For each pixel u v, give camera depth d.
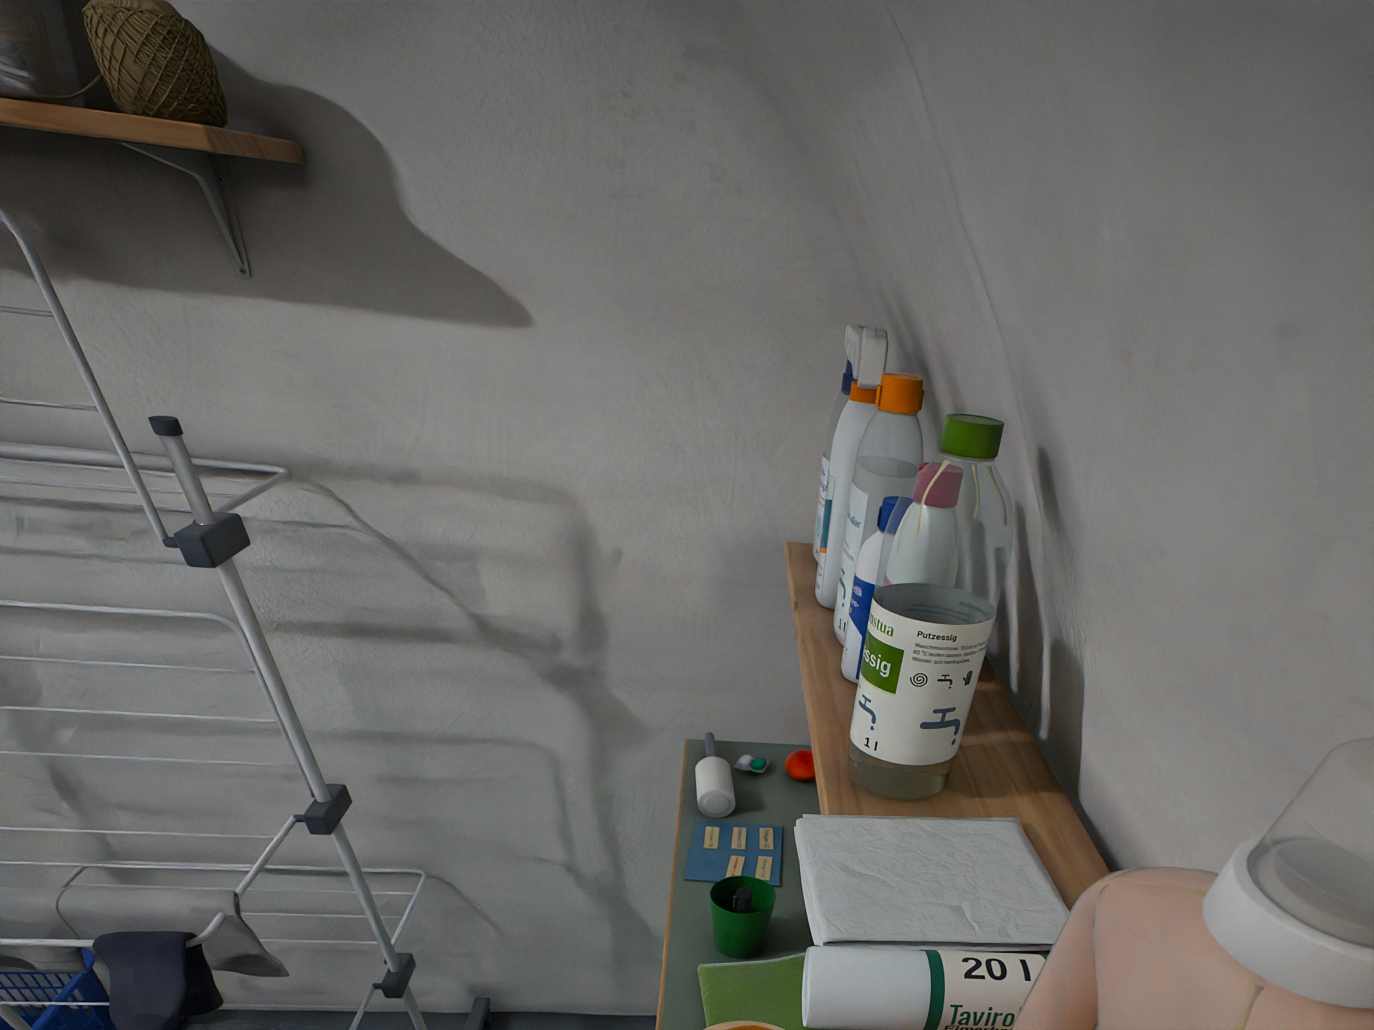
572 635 1.266
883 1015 0.406
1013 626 0.753
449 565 1.177
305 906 1.655
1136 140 0.214
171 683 1.284
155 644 1.237
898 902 0.502
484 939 1.766
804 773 1.258
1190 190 0.202
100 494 1.082
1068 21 0.216
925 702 0.548
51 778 1.393
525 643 1.272
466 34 0.803
